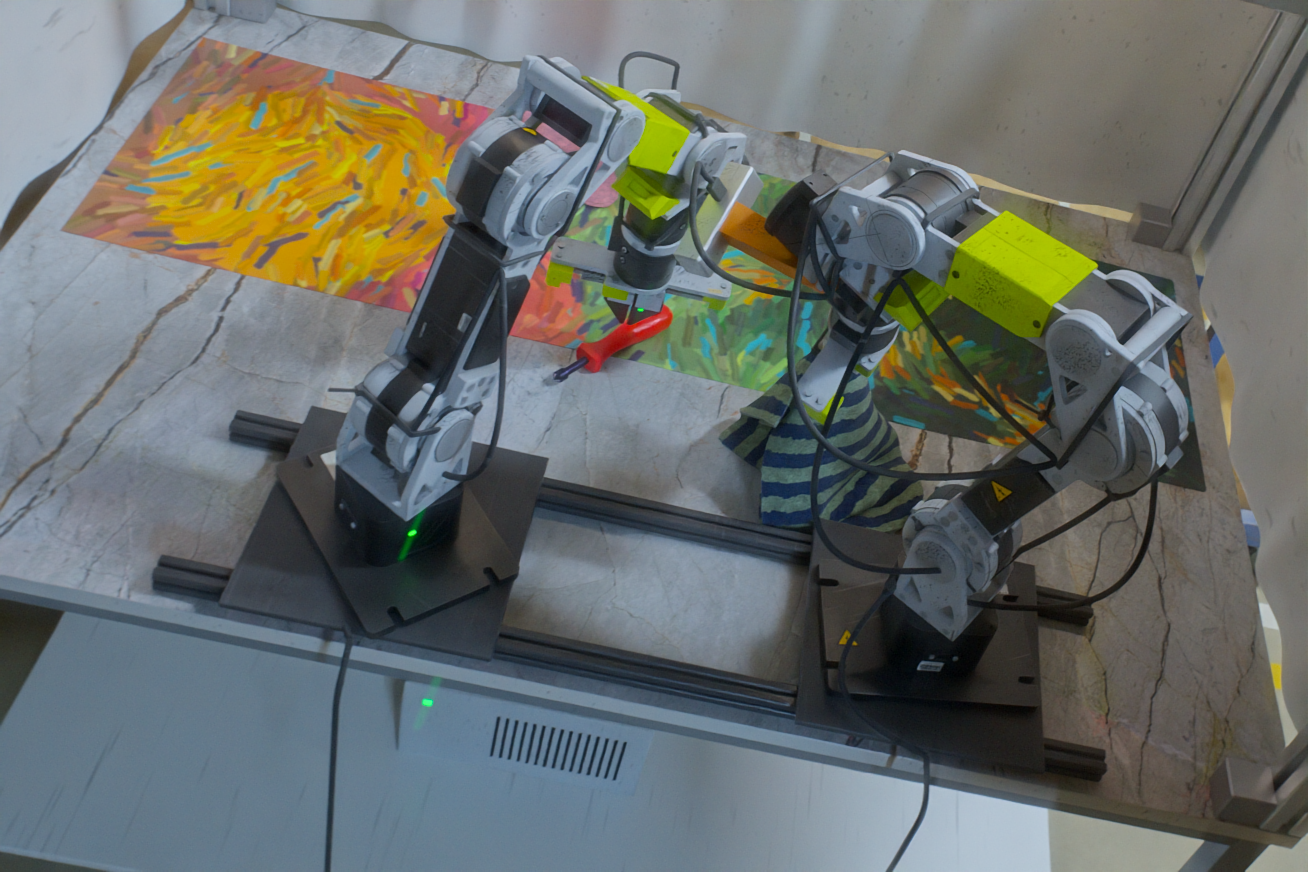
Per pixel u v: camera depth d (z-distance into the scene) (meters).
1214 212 1.711
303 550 1.121
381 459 1.081
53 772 1.508
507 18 1.657
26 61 1.295
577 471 1.279
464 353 1.043
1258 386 1.501
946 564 1.094
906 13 1.625
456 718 1.567
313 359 1.296
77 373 1.221
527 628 1.151
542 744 1.590
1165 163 1.741
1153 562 1.374
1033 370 1.531
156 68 1.531
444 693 1.537
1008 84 1.684
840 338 1.100
